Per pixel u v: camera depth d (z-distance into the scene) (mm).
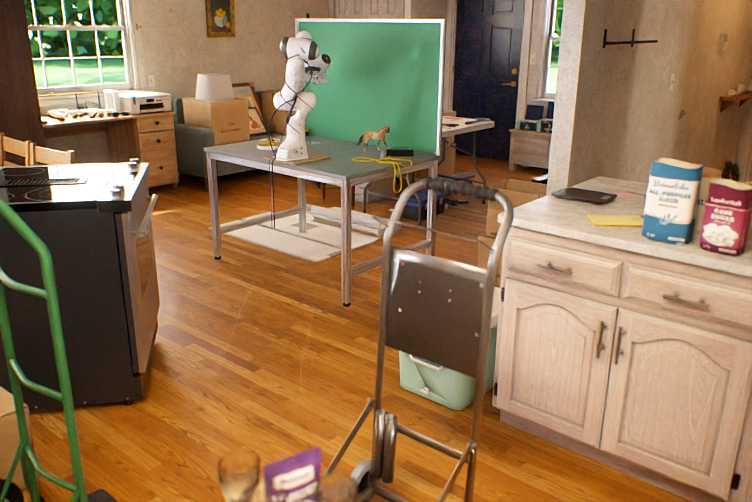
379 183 6326
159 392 3057
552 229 2375
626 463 2520
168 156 6552
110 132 6558
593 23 3616
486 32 7989
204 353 3420
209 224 5593
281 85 8198
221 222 5652
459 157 8492
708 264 2064
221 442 2698
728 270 2031
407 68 4354
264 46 7880
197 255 4850
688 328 2159
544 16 7476
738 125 6402
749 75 6315
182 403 2971
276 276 4464
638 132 4463
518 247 2487
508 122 8084
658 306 2212
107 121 6546
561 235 2359
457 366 2009
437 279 1998
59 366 1805
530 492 2426
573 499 2393
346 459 2600
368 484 2310
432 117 4316
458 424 2834
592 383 2423
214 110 6541
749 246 2172
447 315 1999
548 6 7459
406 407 2956
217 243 4728
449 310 1991
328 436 2744
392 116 4528
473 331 1951
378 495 2404
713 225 2088
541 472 2535
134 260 2778
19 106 4644
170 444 2682
